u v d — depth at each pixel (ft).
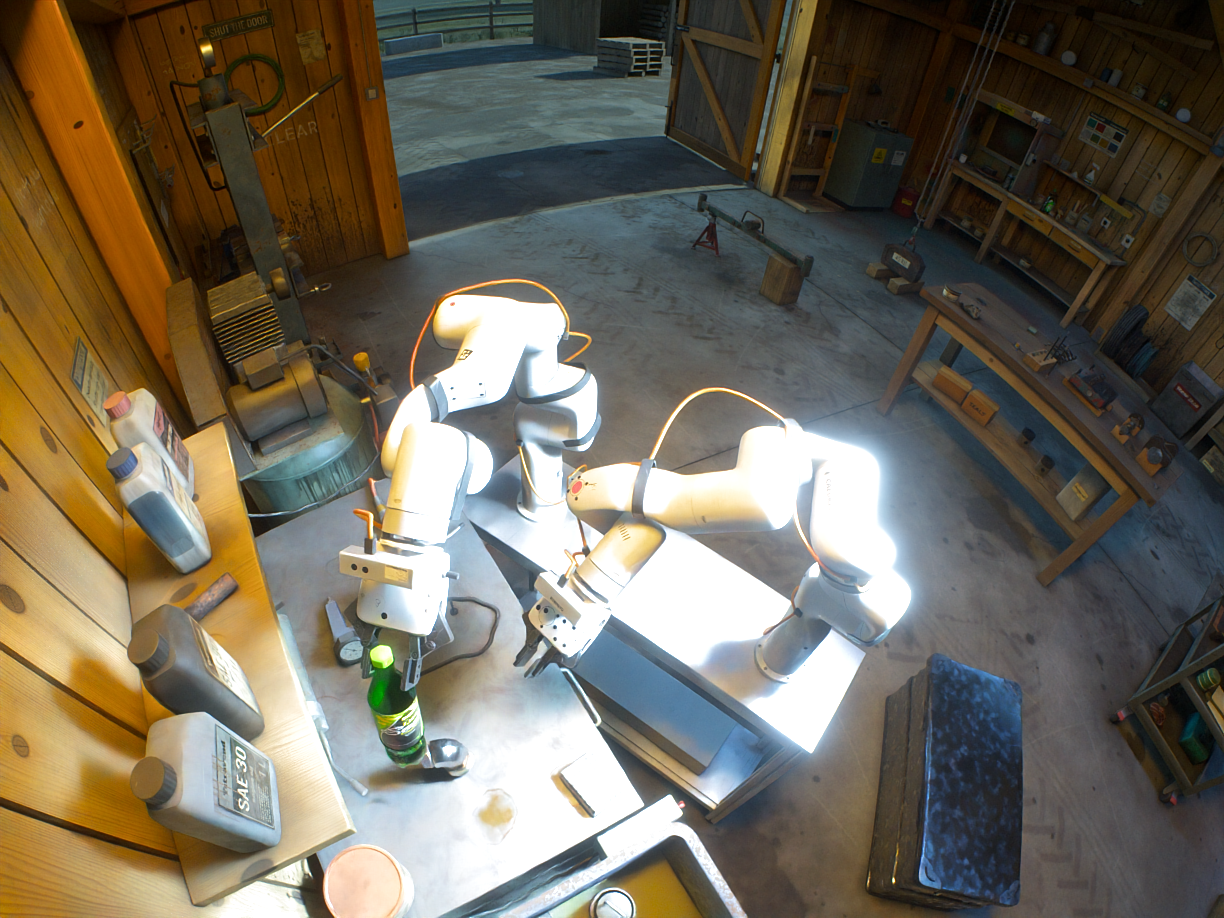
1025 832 6.021
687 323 10.320
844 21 9.606
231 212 9.019
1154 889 5.557
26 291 1.795
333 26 6.648
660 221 12.800
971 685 5.658
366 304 10.560
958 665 5.765
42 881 1.053
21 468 1.592
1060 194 10.984
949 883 4.715
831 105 12.306
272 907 2.389
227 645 2.175
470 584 3.958
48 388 1.938
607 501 2.577
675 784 5.922
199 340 3.288
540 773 3.391
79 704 1.569
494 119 18.315
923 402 9.682
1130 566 8.172
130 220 3.015
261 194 4.161
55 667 1.490
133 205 2.934
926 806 5.061
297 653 3.539
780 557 7.730
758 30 10.591
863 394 9.605
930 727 5.440
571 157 15.429
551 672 3.680
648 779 6.328
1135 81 6.888
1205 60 5.170
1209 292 8.607
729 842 6.028
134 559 2.370
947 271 13.140
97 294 2.899
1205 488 9.786
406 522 1.996
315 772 1.960
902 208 14.848
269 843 1.749
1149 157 7.931
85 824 1.343
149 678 1.445
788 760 4.025
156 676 1.449
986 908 5.623
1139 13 5.616
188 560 2.247
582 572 2.764
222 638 2.188
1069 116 9.089
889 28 9.957
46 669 1.433
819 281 11.708
